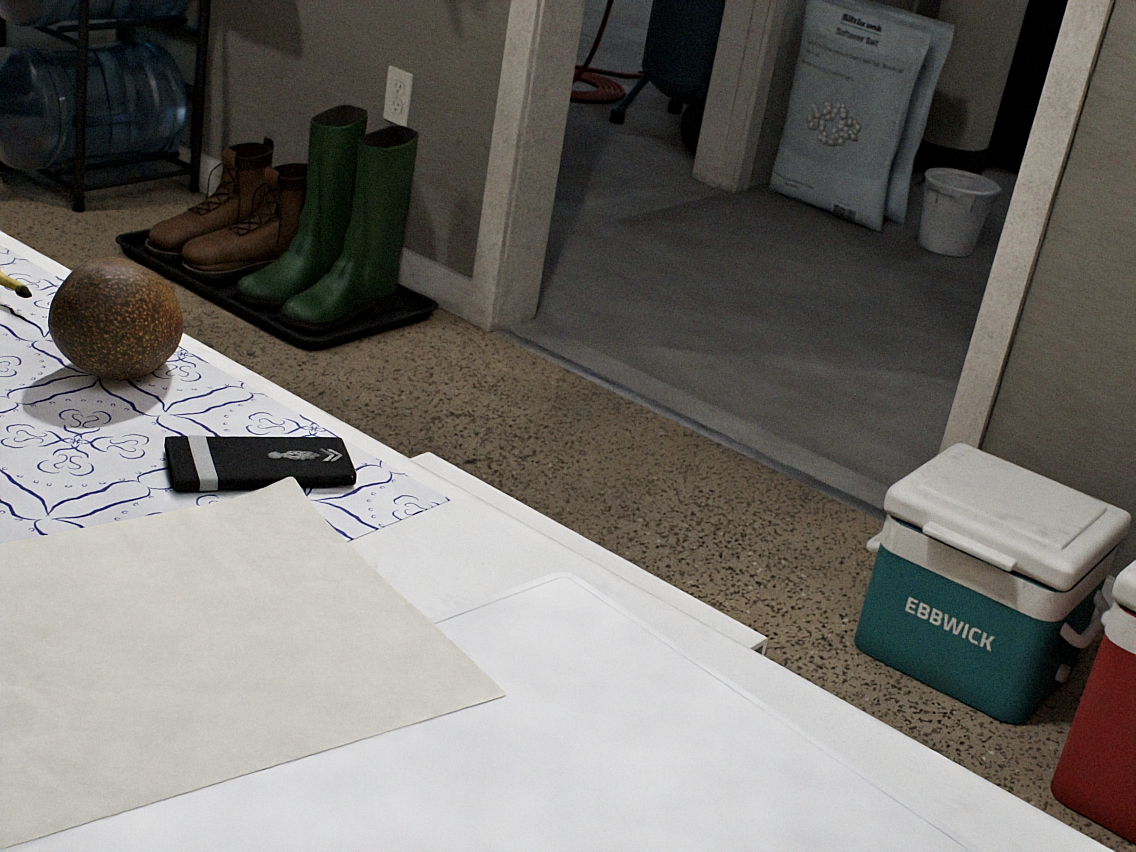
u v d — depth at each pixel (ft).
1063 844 2.473
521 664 2.660
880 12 14.541
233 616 2.653
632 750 2.502
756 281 12.990
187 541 2.828
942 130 16.488
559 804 2.360
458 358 10.738
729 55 14.667
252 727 2.401
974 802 2.531
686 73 15.796
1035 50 16.762
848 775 2.534
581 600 2.864
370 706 2.492
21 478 2.929
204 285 10.872
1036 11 16.647
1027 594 7.649
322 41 11.575
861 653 8.293
